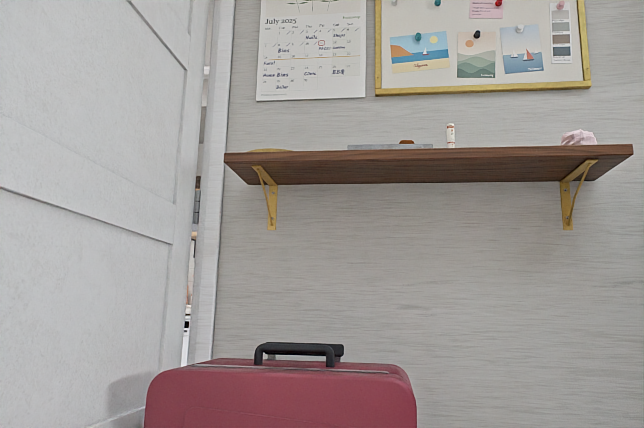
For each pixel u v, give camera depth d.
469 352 1.157
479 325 1.166
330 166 1.130
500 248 1.196
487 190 1.228
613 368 1.111
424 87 1.286
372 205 1.258
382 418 0.834
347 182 1.261
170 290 1.169
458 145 1.261
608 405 1.098
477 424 1.124
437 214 1.232
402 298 1.202
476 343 1.159
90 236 0.874
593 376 1.113
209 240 1.276
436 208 1.236
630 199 1.180
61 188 0.785
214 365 0.970
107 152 0.928
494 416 1.122
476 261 1.197
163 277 1.153
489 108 1.270
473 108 1.276
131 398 1.010
